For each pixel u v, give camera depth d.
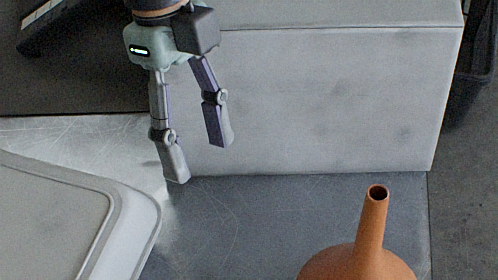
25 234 0.782
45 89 0.996
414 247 0.865
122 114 0.975
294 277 0.848
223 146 0.642
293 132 0.866
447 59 0.786
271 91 0.817
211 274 0.852
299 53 0.778
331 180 0.916
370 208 0.673
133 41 0.560
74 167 0.932
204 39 0.550
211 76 0.612
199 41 0.548
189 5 0.547
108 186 0.812
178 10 0.553
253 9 0.758
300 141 0.877
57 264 0.763
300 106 0.835
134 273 0.799
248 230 0.881
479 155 2.208
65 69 1.014
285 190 0.909
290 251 0.865
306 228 0.881
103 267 0.765
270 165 0.907
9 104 0.984
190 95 0.819
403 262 0.813
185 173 0.614
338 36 0.761
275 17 0.754
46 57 1.027
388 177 0.917
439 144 2.231
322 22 0.752
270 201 0.901
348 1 0.760
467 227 2.079
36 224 0.789
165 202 0.903
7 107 0.981
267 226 0.883
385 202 0.667
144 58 0.563
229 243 0.872
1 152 0.841
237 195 0.906
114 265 0.777
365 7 0.758
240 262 0.859
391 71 0.798
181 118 0.845
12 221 0.791
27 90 0.996
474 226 2.080
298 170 0.915
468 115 2.288
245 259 0.861
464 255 2.032
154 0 0.540
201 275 0.851
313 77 0.803
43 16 0.991
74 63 1.020
